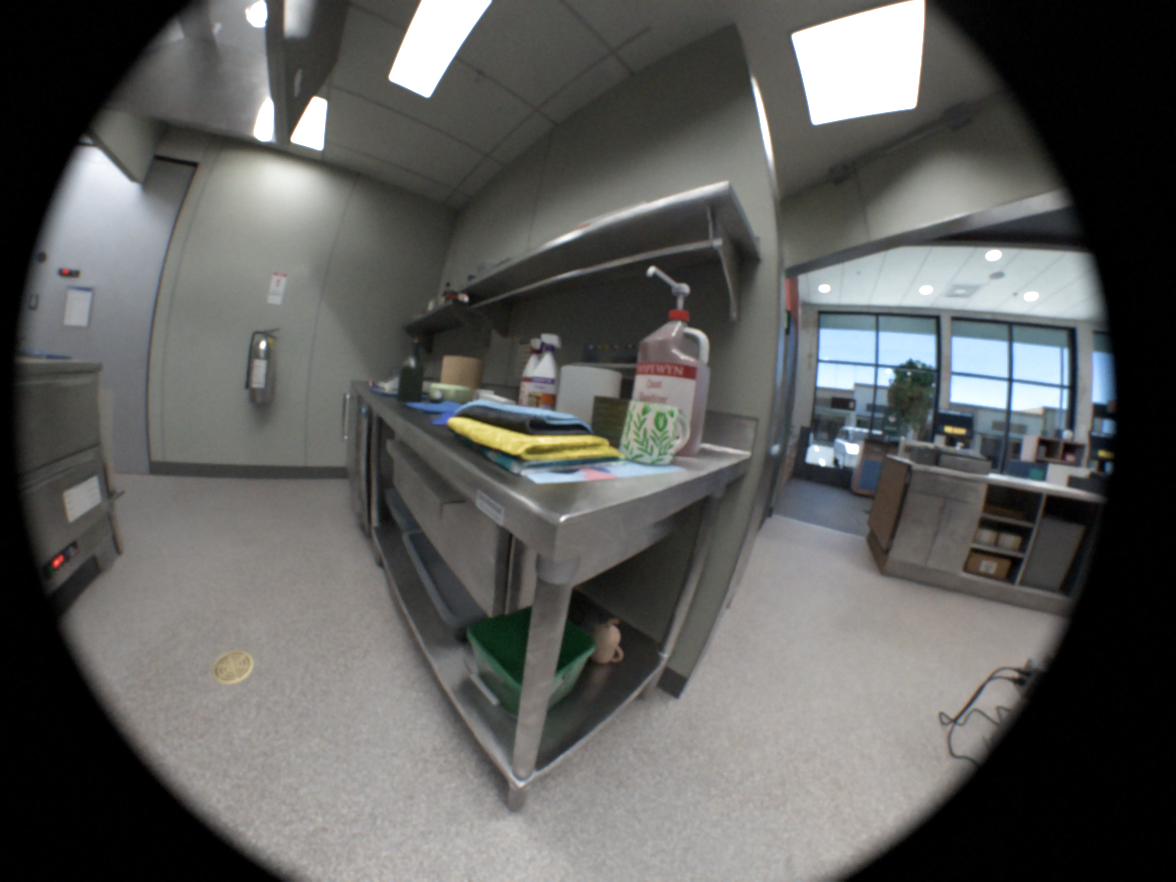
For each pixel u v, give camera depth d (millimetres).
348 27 589
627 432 431
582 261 915
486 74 1023
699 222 579
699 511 759
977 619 566
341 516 1561
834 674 646
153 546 587
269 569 878
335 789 255
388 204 2052
